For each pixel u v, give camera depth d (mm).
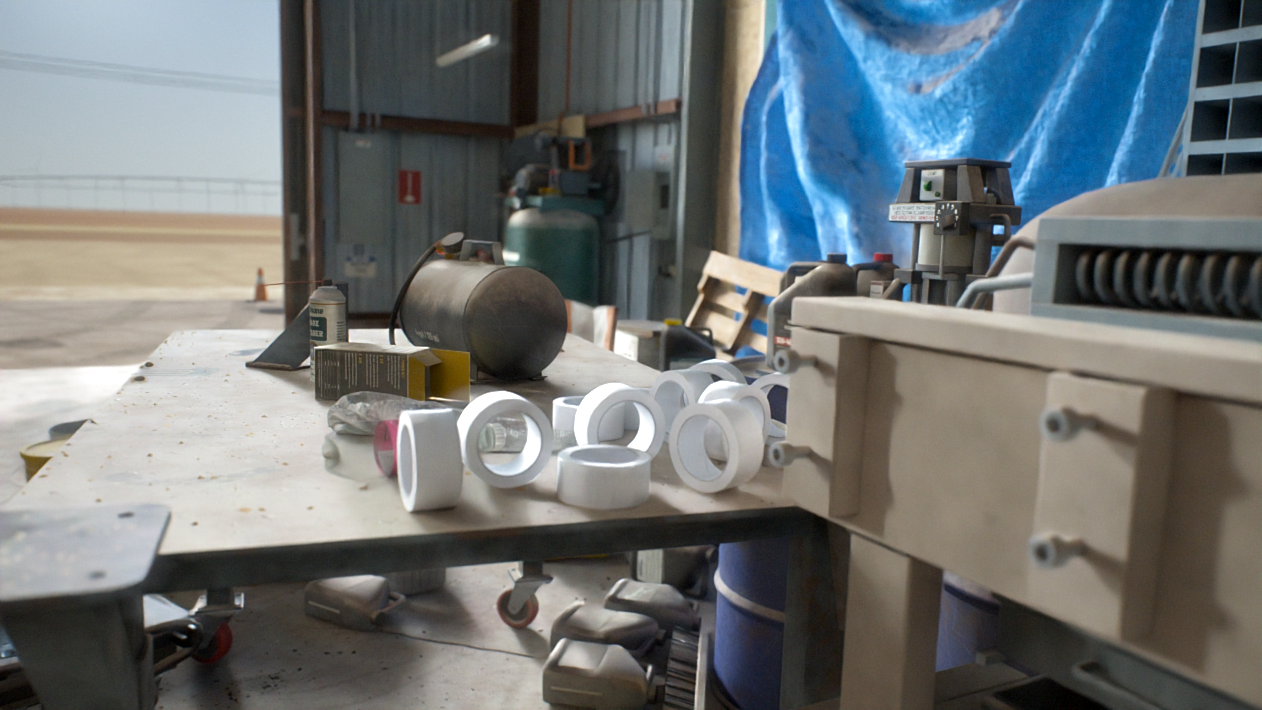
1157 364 676
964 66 3571
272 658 2593
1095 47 3166
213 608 2489
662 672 2587
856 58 4173
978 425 844
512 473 1134
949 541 879
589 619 2670
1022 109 3569
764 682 2294
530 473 1138
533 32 8067
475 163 8092
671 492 1134
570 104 7536
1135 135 3084
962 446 861
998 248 3493
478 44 6617
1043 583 743
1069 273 884
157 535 760
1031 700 1033
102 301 12429
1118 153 3140
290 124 7532
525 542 1090
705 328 4180
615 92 6889
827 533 1233
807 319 1017
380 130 7687
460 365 1649
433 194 7992
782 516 1200
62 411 5644
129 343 8609
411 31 7696
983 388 838
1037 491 792
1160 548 697
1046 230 881
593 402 1208
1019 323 806
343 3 7427
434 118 7909
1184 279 781
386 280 7874
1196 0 2958
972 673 1266
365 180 7577
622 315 6883
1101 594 699
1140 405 667
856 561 1001
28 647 772
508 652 2680
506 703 2392
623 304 6863
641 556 3180
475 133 7851
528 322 1791
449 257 2065
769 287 4592
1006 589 824
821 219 4496
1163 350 672
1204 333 756
